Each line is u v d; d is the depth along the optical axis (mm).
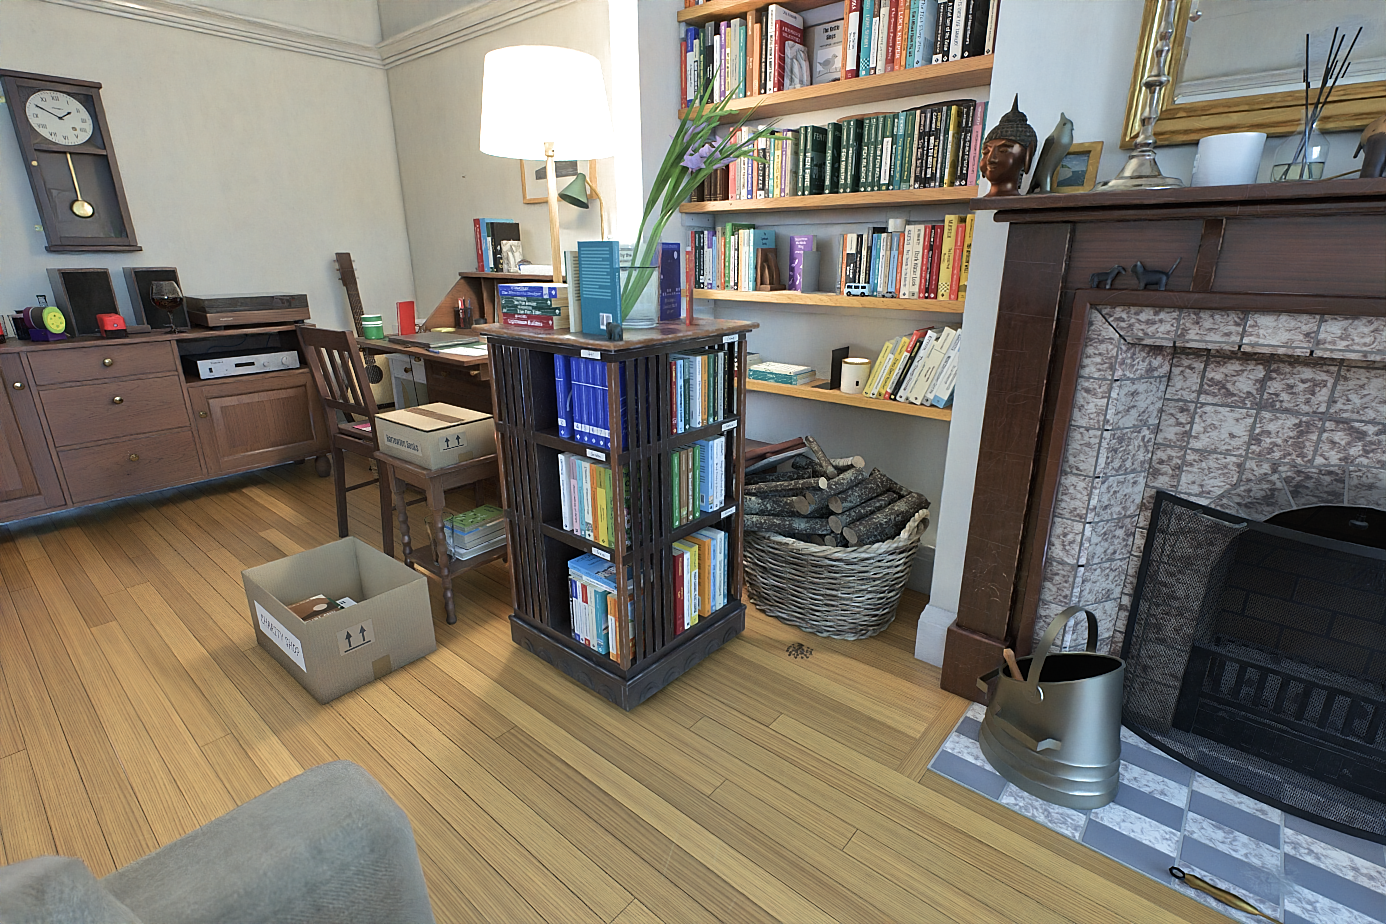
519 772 1491
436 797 1424
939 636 1840
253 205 3323
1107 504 1479
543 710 1691
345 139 3580
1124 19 1289
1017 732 1397
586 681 1732
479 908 1184
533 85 1883
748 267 2238
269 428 3164
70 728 1634
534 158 2282
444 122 3430
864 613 1957
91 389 2652
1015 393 1490
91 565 2479
